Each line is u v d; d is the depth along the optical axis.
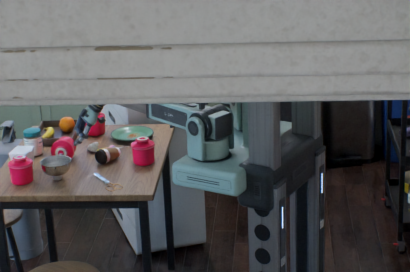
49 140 4.167
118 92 0.316
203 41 0.308
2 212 3.735
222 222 5.102
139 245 4.694
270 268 3.340
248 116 3.191
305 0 0.300
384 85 0.309
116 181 3.746
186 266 4.633
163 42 0.309
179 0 0.303
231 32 0.306
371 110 5.717
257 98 0.325
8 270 3.810
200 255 4.740
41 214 5.299
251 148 3.227
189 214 4.719
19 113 5.608
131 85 0.315
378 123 6.107
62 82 0.316
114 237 4.978
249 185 3.245
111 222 5.160
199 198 4.707
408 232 4.894
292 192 3.370
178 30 0.307
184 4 0.304
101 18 0.307
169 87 0.314
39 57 0.311
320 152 3.512
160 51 0.308
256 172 3.216
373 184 5.518
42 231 5.085
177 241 4.753
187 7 0.304
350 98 0.322
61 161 3.831
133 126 4.320
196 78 0.312
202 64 0.308
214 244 4.851
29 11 0.308
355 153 5.815
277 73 0.307
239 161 3.301
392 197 4.901
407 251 4.691
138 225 4.655
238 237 4.918
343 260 4.627
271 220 3.269
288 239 4.872
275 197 3.229
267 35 0.305
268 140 3.180
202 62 0.308
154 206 4.644
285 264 3.380
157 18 0.306
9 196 3.652
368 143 5.788
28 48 0.312
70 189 3.687
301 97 0.323
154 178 3.760
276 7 0.302
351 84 0.309
